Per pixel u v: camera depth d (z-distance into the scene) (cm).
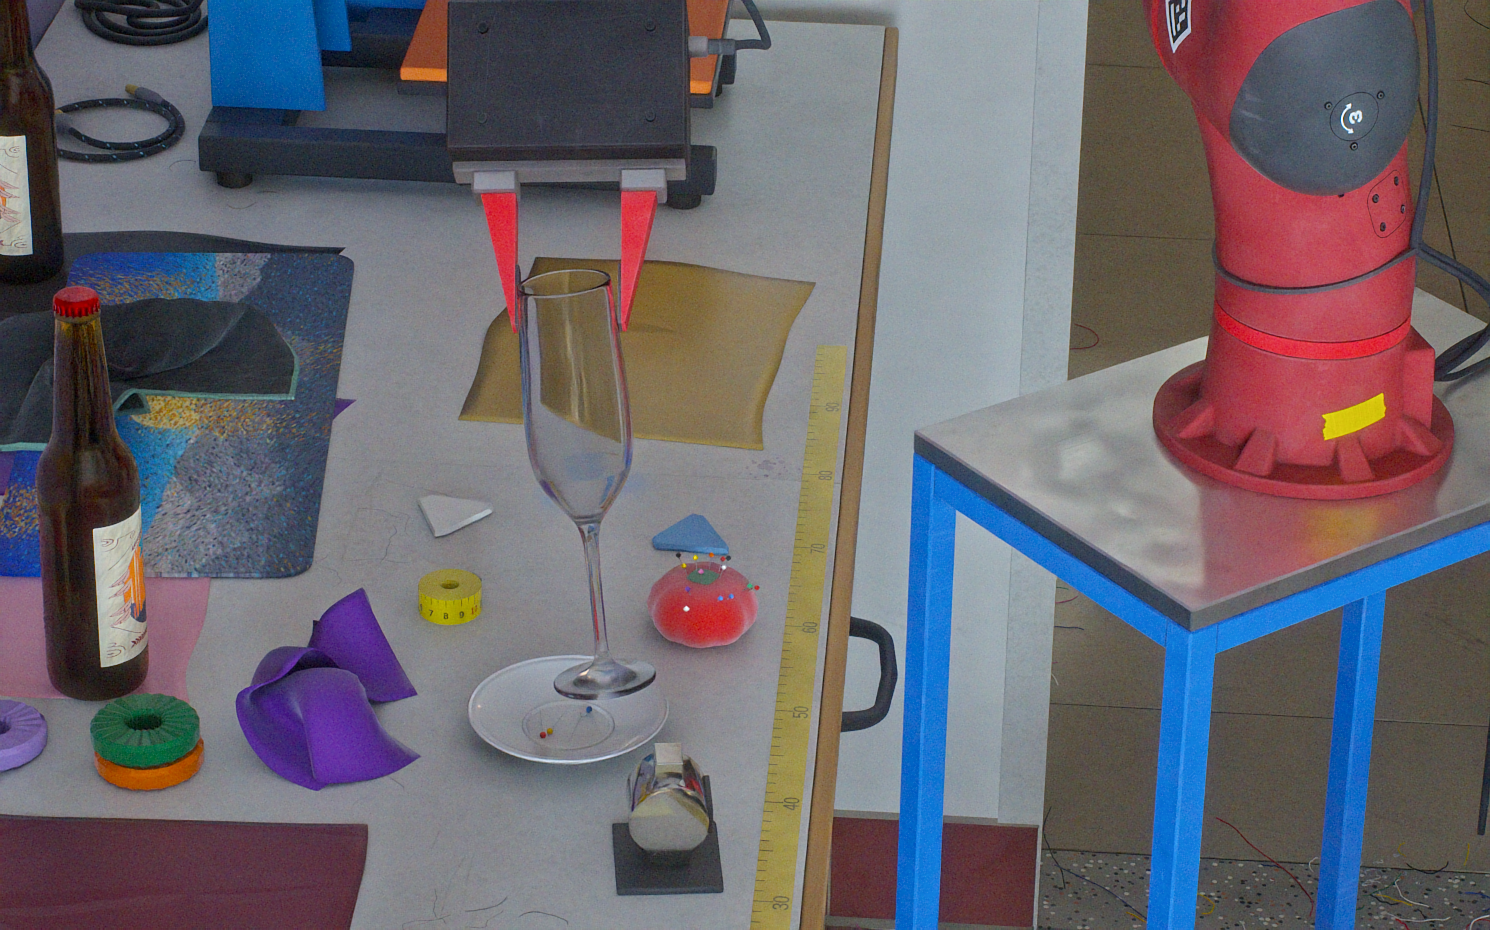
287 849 218.5
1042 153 343.2
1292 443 264.9
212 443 261.8
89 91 316.7
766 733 231.0
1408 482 264.5
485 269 288.0
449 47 213.3
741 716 232.7
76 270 285.5
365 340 277.0
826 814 223.4
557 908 214.4
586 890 216.0
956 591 361.9
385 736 227.6
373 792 224.5
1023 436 270.4
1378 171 240.1
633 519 254.2
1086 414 273.6
